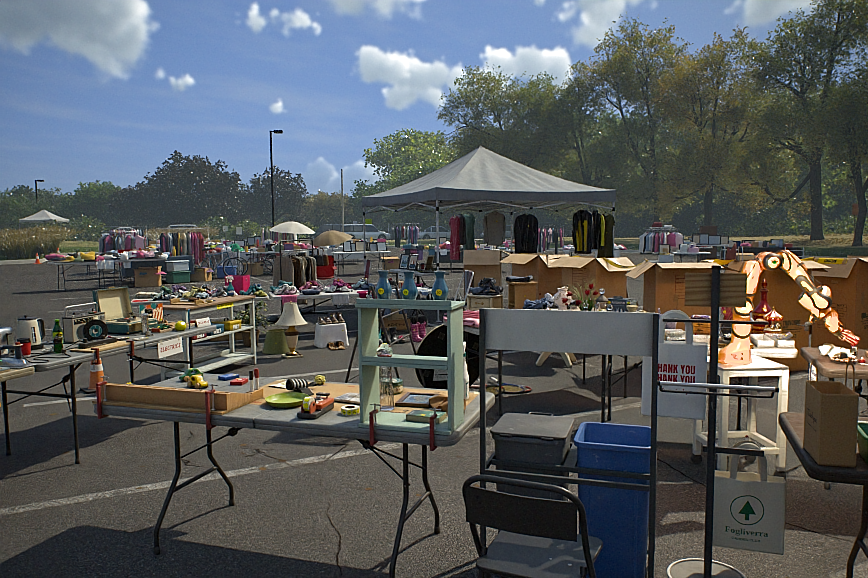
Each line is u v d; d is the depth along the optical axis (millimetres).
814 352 4452
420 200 11961
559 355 8431
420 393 3400
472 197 11657
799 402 6091
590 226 12463
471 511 2227
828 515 3728
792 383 6818
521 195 12059
